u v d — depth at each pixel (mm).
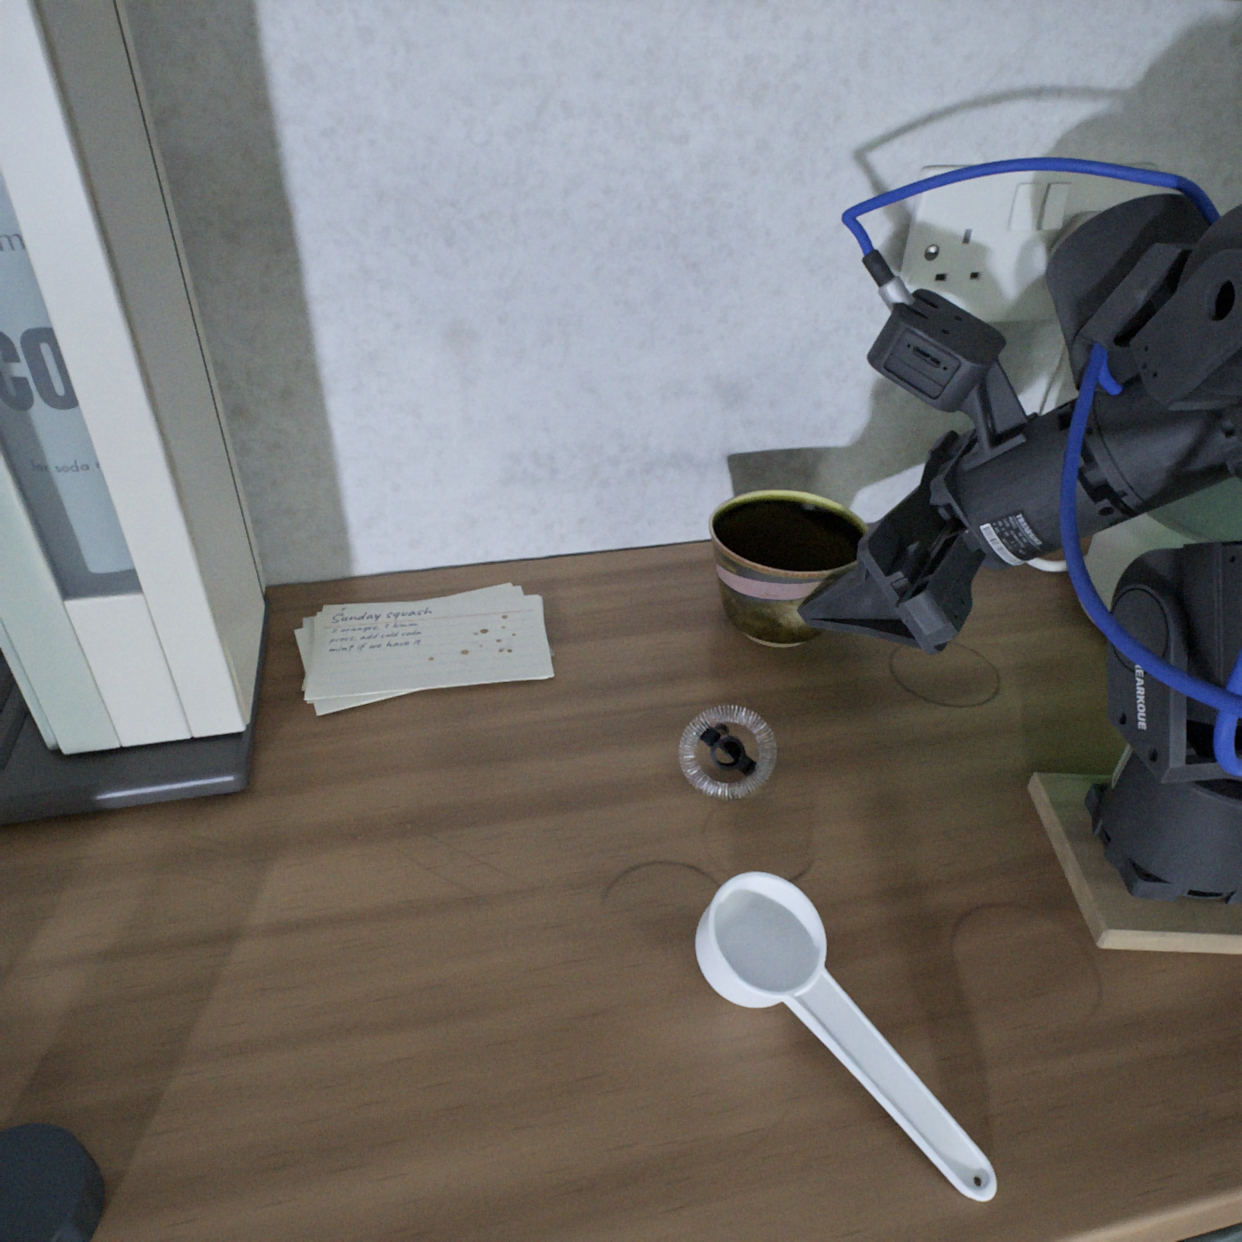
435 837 402
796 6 441
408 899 375
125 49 351
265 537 539
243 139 421
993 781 437
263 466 513
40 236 292
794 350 546
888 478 617
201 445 398
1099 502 378
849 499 619
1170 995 349
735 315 525
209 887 378
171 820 406
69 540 376
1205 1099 317
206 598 380
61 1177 272
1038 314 559
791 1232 281
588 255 487
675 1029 333
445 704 472
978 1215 286
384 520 550
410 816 411
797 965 345
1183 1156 302
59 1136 281
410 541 562
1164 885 364
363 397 504
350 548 555
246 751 420
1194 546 321
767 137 473
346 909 371
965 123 492
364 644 504
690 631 527
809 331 541
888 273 397
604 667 499
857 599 449
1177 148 527
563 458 553
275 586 559
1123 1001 346
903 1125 299
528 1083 316
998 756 451
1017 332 574
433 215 458
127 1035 326
